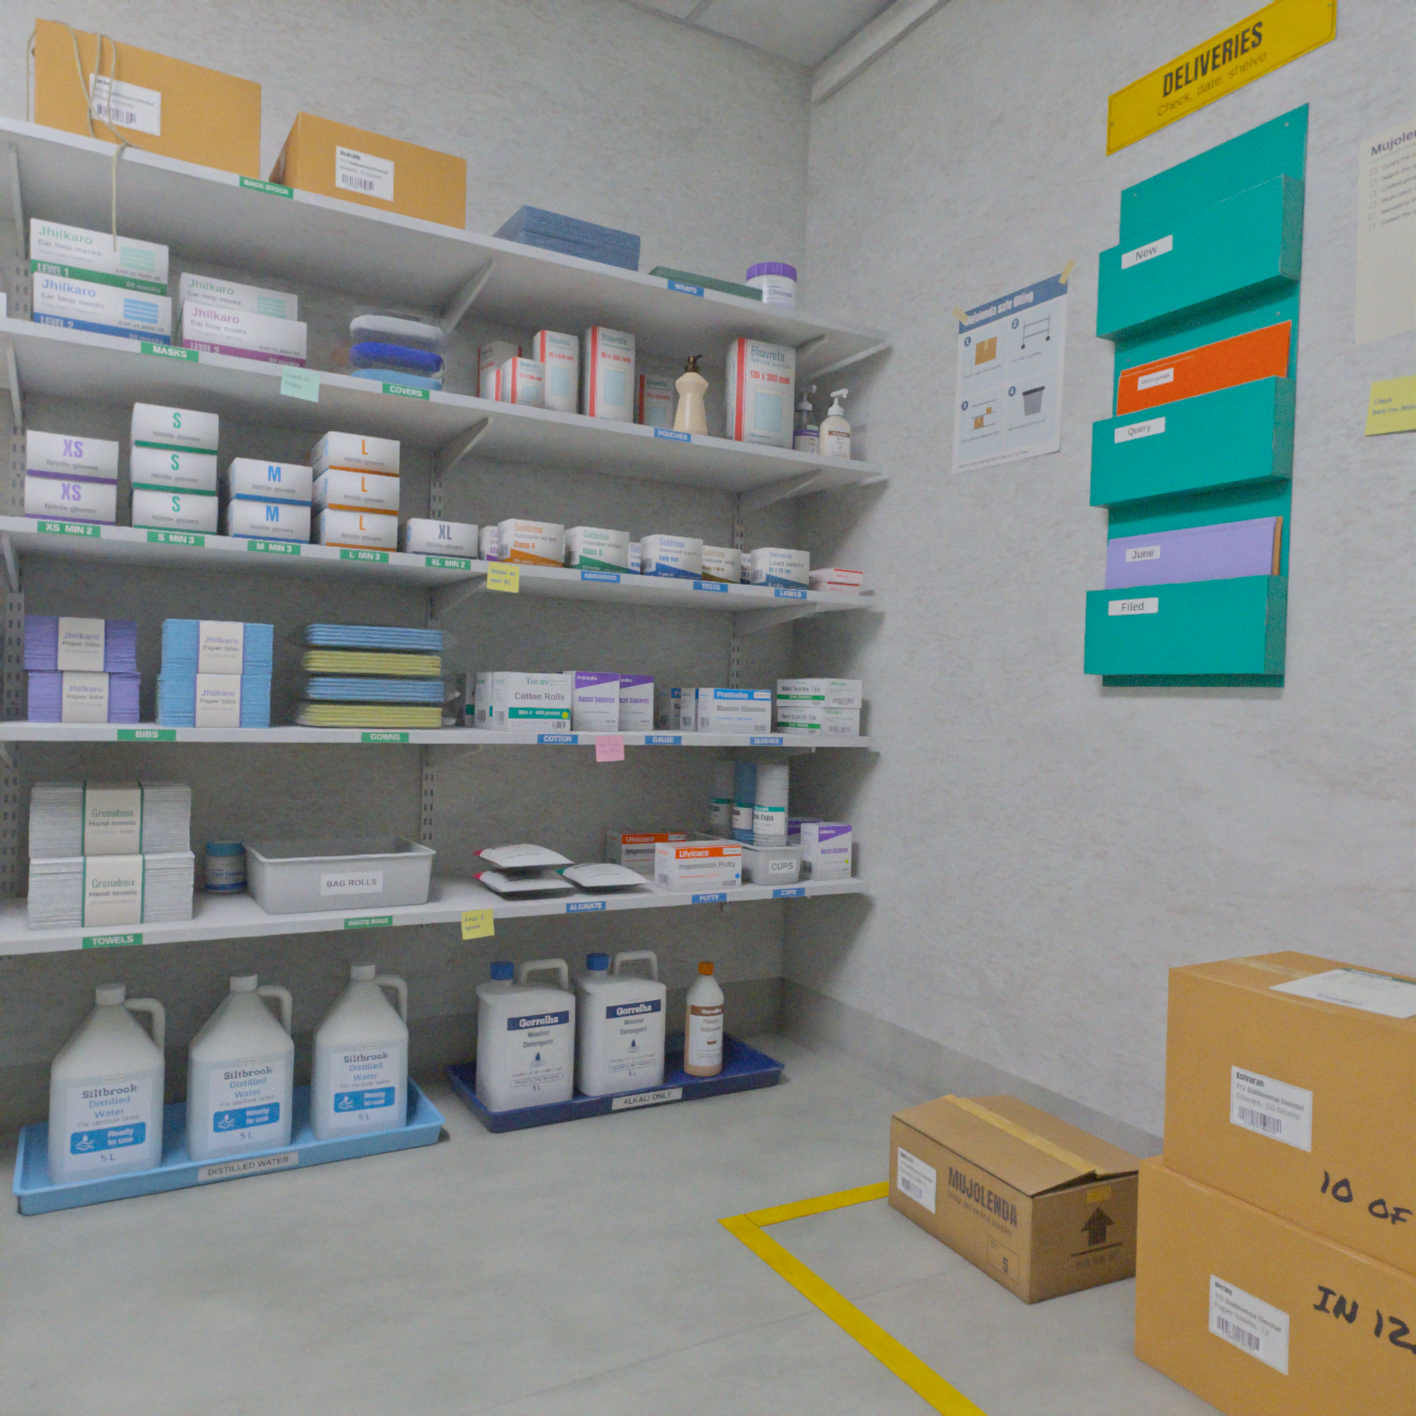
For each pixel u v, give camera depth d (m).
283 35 2.254
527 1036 2.257
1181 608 1.811
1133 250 1.913
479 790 2.487
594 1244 1.732
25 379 1.959
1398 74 1.590
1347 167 1.648
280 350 1.912
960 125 2.379
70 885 1.810
